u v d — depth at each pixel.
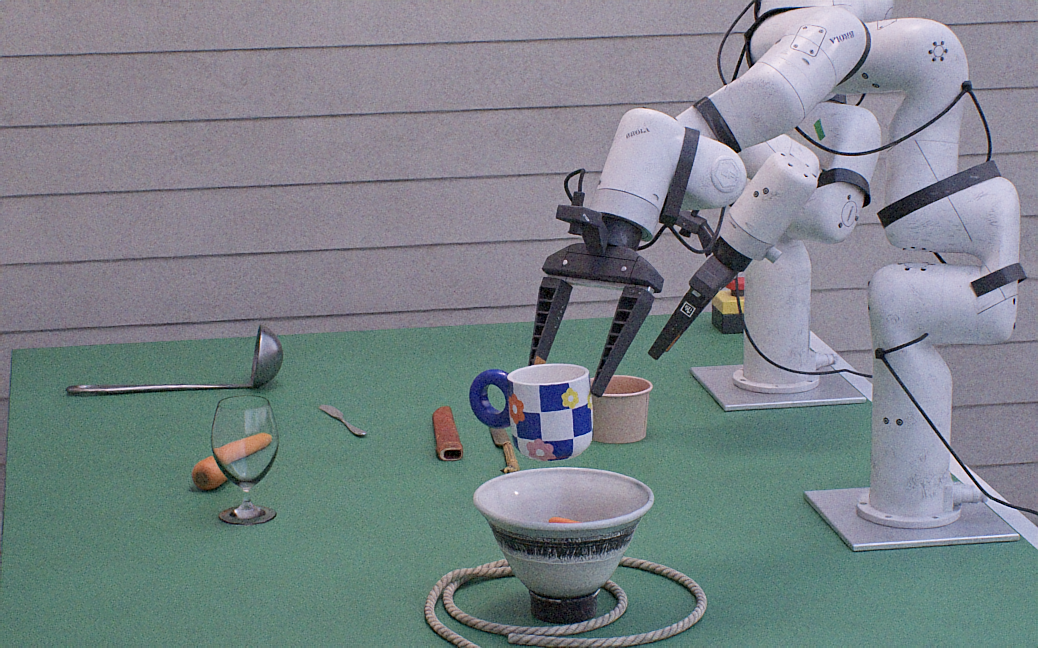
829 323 4.926
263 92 4.618
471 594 2.873
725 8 4.730
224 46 4.583
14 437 3.474
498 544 2.772
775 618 2.794
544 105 4.714
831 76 2.898
